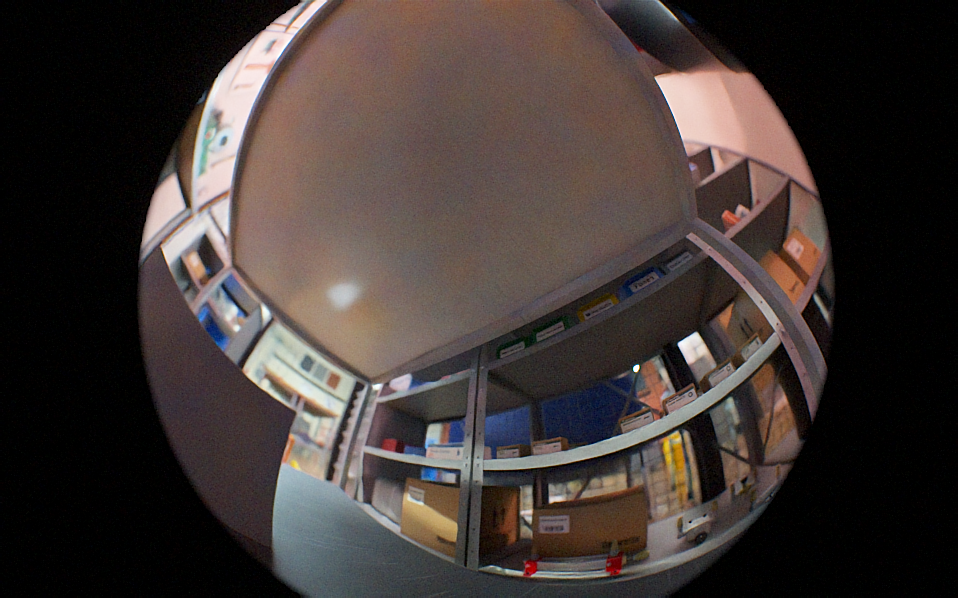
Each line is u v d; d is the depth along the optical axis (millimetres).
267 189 292
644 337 602
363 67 158
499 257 457
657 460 1794
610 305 539
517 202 373
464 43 153
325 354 788
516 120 266
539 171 328
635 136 243
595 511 291
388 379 841
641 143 249
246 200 288
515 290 517
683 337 590
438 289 524
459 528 303
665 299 481
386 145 291
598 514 278
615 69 150
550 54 160
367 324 637
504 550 318
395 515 476
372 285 523
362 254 457
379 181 341
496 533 376
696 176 431
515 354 652
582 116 243
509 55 172
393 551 140
